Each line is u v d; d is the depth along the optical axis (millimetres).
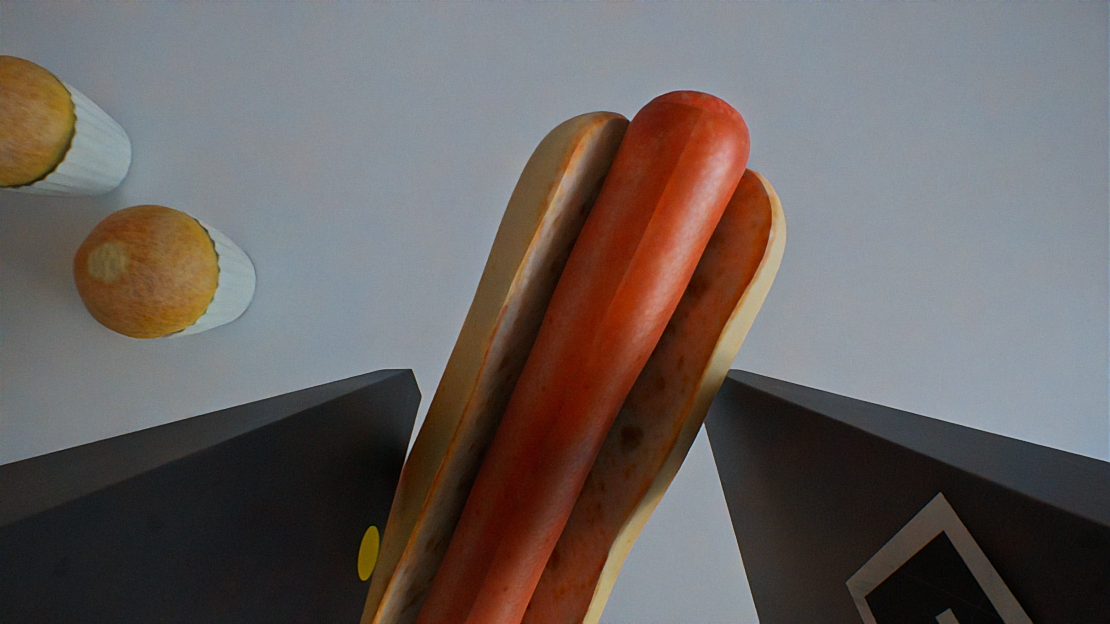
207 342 233
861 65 224
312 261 233
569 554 89
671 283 65
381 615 82
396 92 236
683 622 213
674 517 216
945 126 221
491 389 81
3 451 235
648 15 231
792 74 226
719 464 85
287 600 52
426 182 232
